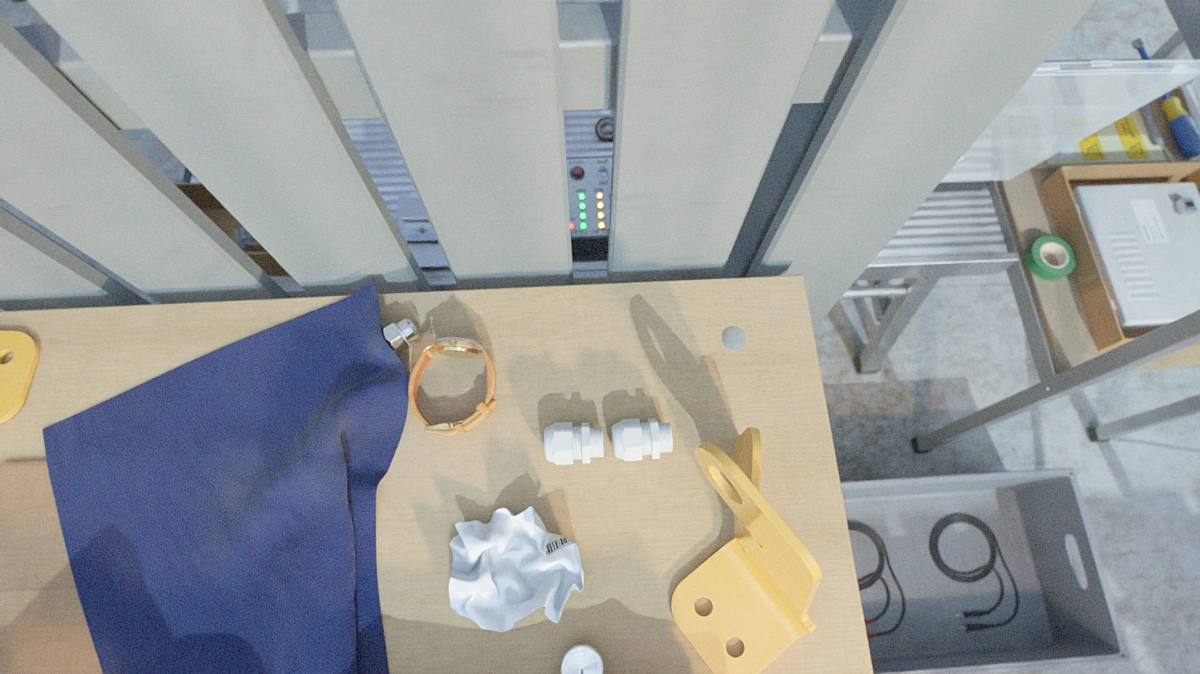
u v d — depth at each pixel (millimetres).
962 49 307
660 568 421
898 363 1323
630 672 399
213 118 322
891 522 1201
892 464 1250
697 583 413
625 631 407
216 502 426
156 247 435
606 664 400
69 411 451
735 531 408
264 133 335
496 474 441
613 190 408
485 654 401
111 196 378
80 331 472
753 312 485
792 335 479
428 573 418
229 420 449
